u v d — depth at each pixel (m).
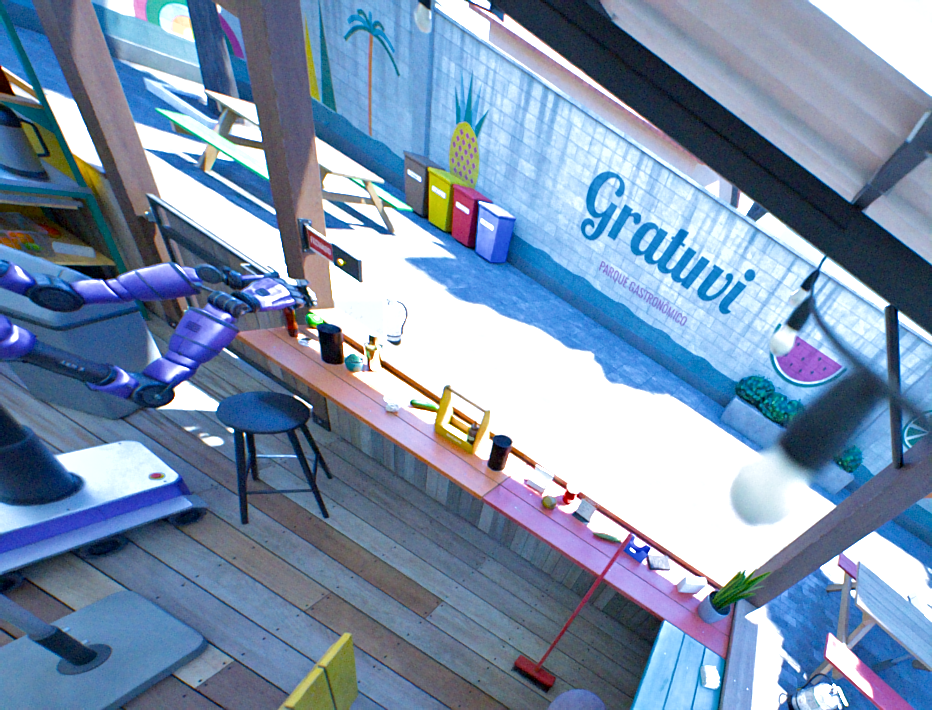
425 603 2.129
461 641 2.080
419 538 2.381
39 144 1.990
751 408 6.036
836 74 0.679
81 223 2.349
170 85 5.017
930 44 0.509
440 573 2.288
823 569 4.475
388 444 2.465
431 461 1.756
